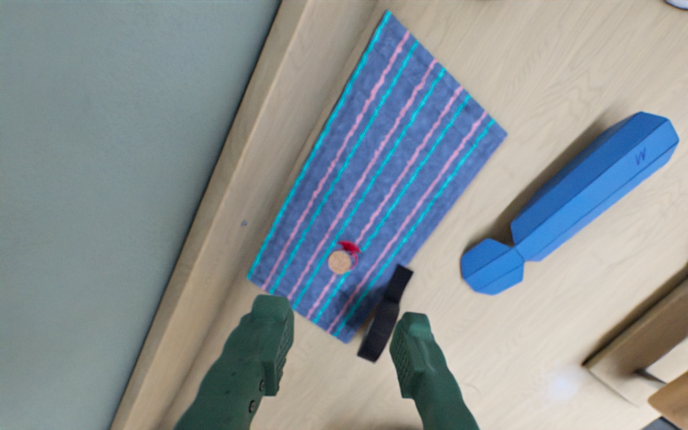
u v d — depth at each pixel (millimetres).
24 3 90
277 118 210
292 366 382
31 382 187
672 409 268
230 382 77
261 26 170
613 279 312
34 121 109
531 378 371
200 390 73
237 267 314
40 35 97
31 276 144
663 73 239
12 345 159
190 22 135
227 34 154
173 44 134
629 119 231
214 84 167
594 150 242
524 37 234
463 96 249
